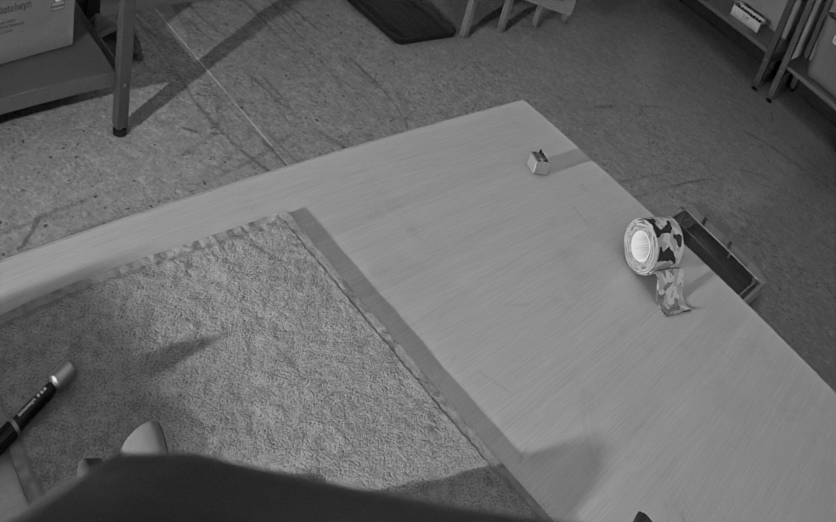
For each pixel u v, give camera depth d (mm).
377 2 3192
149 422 195
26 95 1723
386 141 872
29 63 1806
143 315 570
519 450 606
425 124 2577
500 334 699
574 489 594
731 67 4413
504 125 997
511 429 619
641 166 2919
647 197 2749
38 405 464
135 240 629
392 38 2967
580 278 805
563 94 3152
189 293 602
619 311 786
